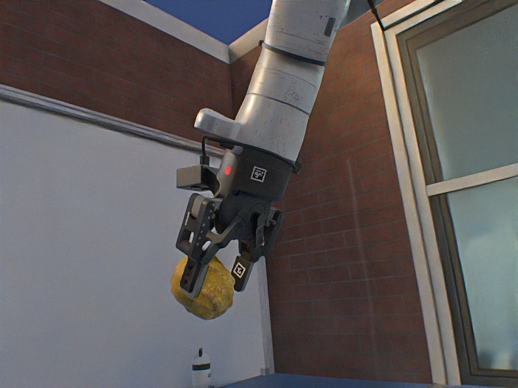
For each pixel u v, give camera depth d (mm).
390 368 1394
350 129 1647
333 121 1713
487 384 1214
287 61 369
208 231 396
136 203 1396
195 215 366
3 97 1136
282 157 372
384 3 1613
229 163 388
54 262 1147
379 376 1418
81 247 1217
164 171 1520
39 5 1511
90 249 1236
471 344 1247
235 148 372
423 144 1451
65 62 1541
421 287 1362
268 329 1707
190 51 2070
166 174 1523
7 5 1418
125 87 1719
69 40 1575
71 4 1618
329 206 1666
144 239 1385
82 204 1251
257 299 1733
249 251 453
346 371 1512
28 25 1461
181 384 1359
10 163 1120
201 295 407
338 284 1587
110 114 1633
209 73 2136
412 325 1363
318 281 1655
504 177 1241
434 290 1347
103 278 1245
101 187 1313
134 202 1391
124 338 1249
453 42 1421
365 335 1479
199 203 363
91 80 1607
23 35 1438
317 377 1507
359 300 1515
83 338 1156
